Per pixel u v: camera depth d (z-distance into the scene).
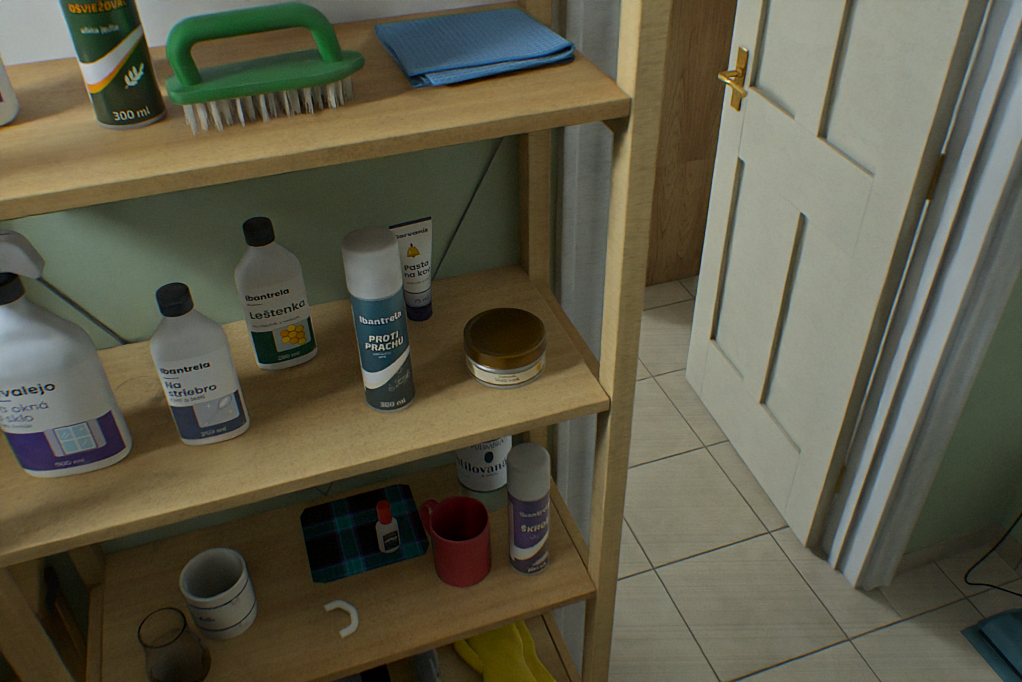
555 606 1.164
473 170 1.079
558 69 0.797
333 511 1.290
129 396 0.977
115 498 0.856
